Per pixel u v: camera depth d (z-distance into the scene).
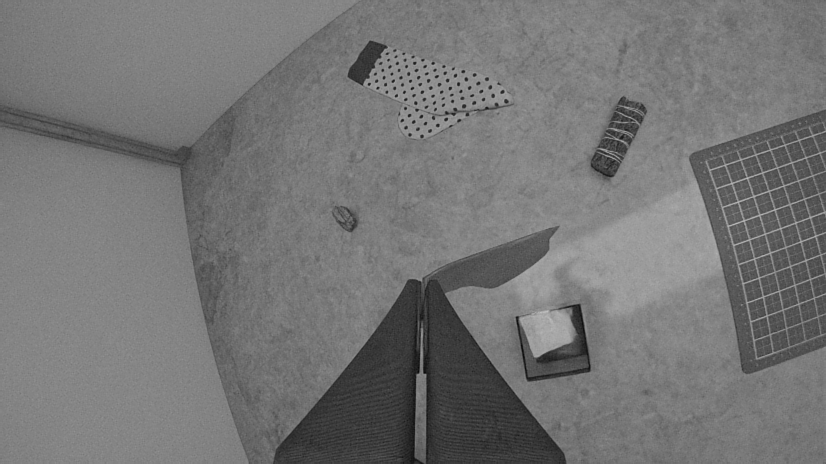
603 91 0.471
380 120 0.623
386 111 0.619
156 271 0.724
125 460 0.481
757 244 0.365
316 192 0.668
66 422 0.422
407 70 0.605
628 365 0.430
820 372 0.306
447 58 0.579
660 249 0.427
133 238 0.698
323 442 0.080
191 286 0.796
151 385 0.601
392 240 0.593
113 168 0.701
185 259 0.810
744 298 0.368
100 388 0.505
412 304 0.124
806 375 0.316
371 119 0.631
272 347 0.688
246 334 0.723
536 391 0.479
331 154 0.661
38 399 0.397
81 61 0.492
